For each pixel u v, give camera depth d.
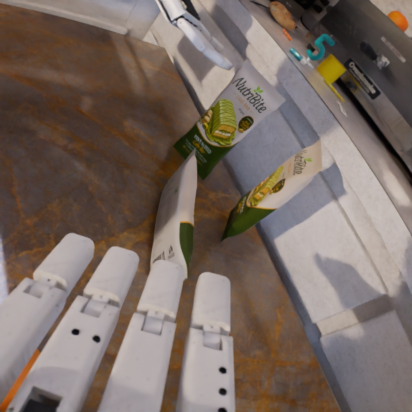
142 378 0.075
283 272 0.580
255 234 0.516
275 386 0.367
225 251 0.452
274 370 0.381
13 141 0.337
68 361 0.073
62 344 0.077
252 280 0.452
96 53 0.534
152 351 0.085
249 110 0.413
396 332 0.410
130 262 0.122
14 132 0.344
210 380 0.081
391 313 0.417
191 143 0.481
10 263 0.267
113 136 0.444
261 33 0.552
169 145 0.510
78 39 0.526
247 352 0.374
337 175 0.496
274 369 0.382
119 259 0.121
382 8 0.915
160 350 0.087
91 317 0.090
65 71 0.457
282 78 0.527
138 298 0.331
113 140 0.439
